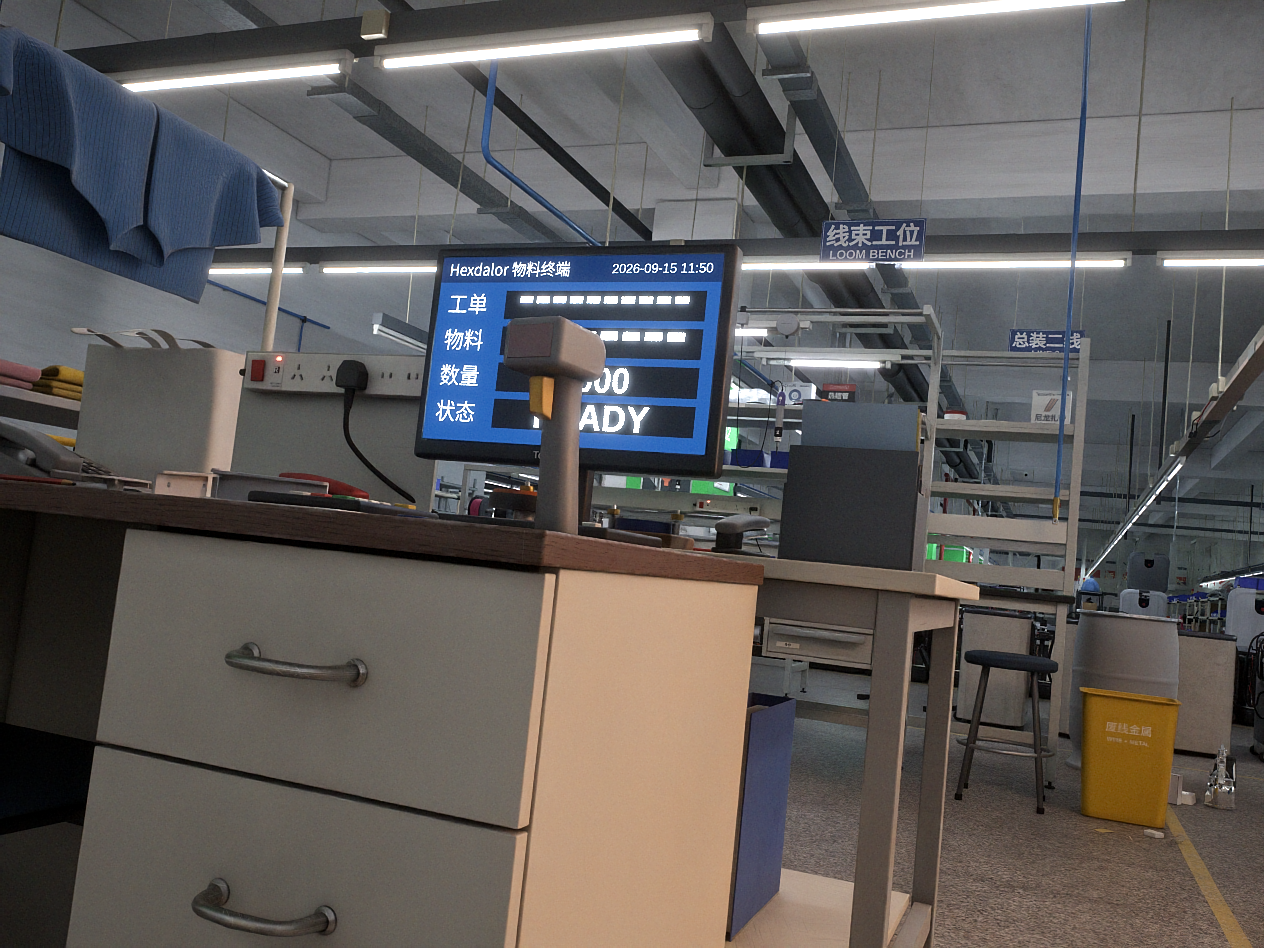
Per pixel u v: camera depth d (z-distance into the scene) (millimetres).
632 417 1245
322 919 782
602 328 1273
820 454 1382
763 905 1678
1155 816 3836
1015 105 8046
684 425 1220
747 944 1508
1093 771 3920
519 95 8772
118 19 8163
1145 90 7614
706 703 1126
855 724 4556
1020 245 5936
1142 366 15525
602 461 1254
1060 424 4498
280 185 2587
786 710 1738
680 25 3361
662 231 9155
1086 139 8108
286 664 779
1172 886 3014
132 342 9032
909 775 4420
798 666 7144
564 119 9157
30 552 1709
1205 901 2887
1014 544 4619
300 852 806
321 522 809
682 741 1060
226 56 4007
